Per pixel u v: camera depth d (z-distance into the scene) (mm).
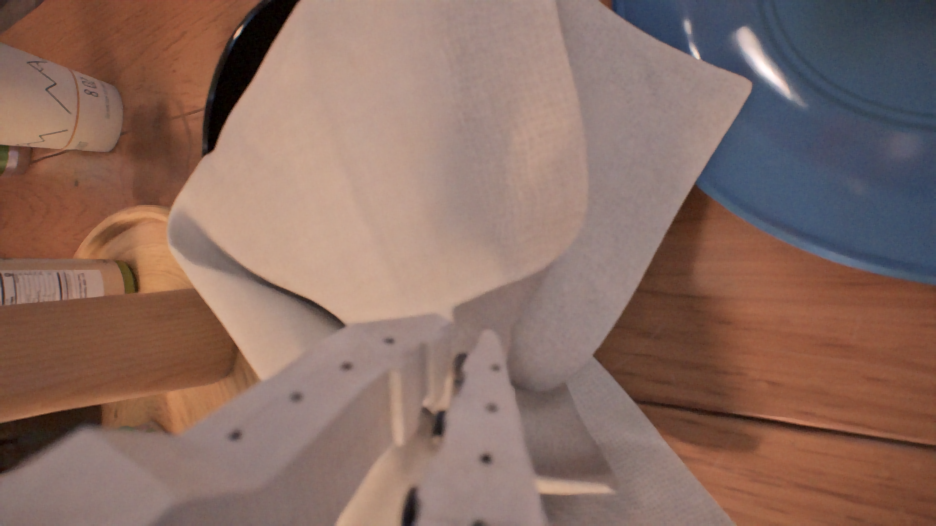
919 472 133
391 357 82
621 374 176
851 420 140
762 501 153
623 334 175
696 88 144
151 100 359
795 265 147
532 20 103
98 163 410
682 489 154
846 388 141
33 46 486
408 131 109
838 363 142
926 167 123
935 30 125
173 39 341
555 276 123
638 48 146
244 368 256
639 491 152
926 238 118
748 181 137
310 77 109
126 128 381
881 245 122
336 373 77
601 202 132
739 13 147
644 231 133
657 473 158
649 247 132
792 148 135
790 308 148
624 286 127
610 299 126
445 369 100
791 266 148
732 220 156
